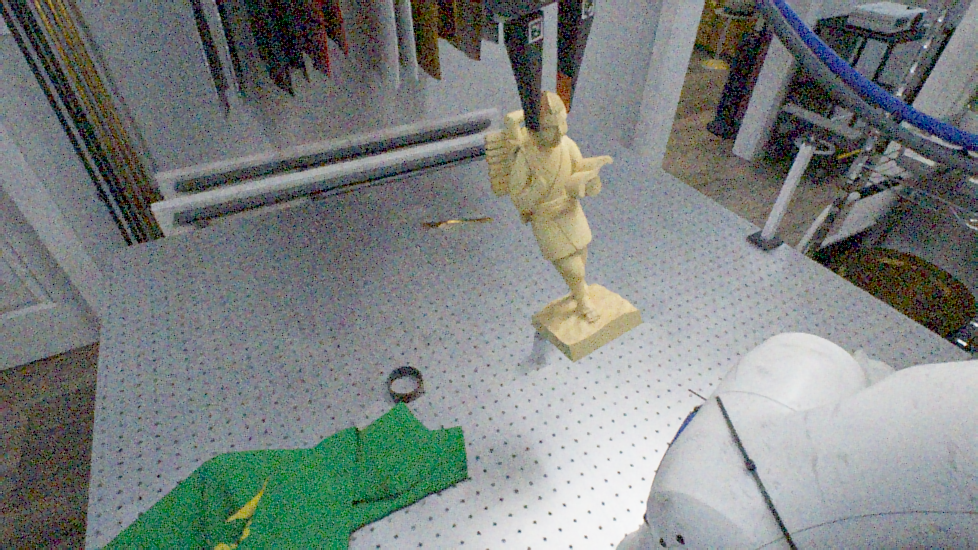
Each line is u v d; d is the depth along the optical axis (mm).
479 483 723
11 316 1790
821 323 986
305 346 921
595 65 2273
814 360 409
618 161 1507
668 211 1295
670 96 2327
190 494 702
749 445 338
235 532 633
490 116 1954
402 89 1903
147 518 677
